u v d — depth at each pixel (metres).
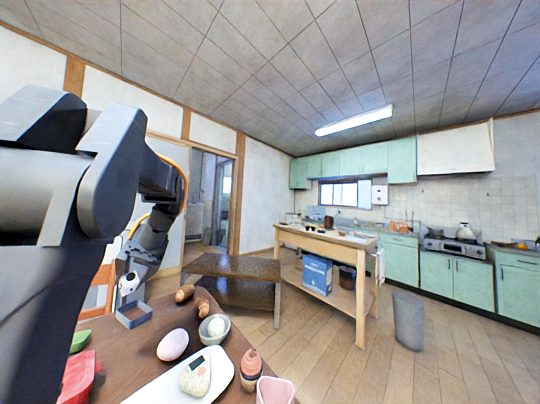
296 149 4.633
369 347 1.537
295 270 2.551
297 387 1.155
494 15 1.251
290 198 5.133
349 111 2.628
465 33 1.388
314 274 1.986
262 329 1.657
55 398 0.121
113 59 1.942
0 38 1.586
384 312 2.086
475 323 2.003
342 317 1.929
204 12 1.377
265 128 3.459
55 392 0.122
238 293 1.942
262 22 1.421
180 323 0.568
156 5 1.353
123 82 2.245
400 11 1.270
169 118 2.657
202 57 1.822
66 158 0.126
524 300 1.921
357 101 2.369
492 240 2.427
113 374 0.395
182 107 2.804
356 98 2.307
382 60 1.694
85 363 0.360
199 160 5.431
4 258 0.100
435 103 2.288
